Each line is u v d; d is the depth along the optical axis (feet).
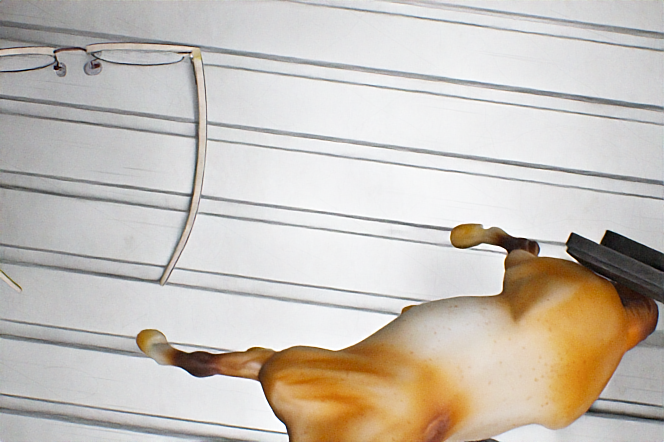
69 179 2.298
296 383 1.324
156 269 2.328
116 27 2.305
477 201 2.290
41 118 2.300
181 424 2.318
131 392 2.281
